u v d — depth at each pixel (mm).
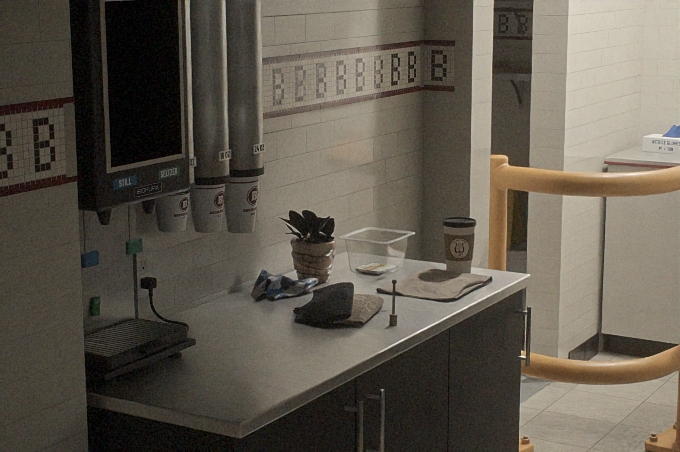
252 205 3203
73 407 2571
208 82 3002
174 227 2972
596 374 4463
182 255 3239
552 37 5323
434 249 4338
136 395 2616
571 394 5421
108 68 2546
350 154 3895
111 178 2589
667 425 5060
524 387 5498
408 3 4111
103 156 2563
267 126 3504
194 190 2976
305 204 3707
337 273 3630
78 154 2569
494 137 7093
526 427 5040
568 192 4382
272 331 3064
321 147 3750
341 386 2810
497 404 3554
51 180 2450
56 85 2442
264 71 3460
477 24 4158
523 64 6933
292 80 3580
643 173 4376
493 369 3507
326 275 3523
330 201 3823
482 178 4307
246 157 3151
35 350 2464
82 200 2584
